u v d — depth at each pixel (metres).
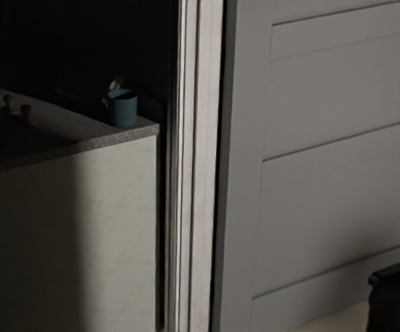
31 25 3.100
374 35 2.672
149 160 2.633
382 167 2.987
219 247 2.784
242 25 2.409
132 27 2.604
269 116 2.628
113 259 2.740
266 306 2.992
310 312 3.126
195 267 2.790
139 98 2.642
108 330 2.868
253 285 2.932
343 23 2.588
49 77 2.833
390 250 3.200
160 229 2.813
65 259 2.650
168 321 2.921
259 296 2.959
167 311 2.900
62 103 2.676
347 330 3.123
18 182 2.448
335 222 2.994
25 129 2.530
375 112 2.848
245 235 2.784
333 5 2.557
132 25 2.601
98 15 2.746
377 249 3.177
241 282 2.874
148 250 2.793
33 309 2.678
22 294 2.631
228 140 2.581
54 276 2.659
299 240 2.944
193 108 2.517
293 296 3.039
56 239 2.600
